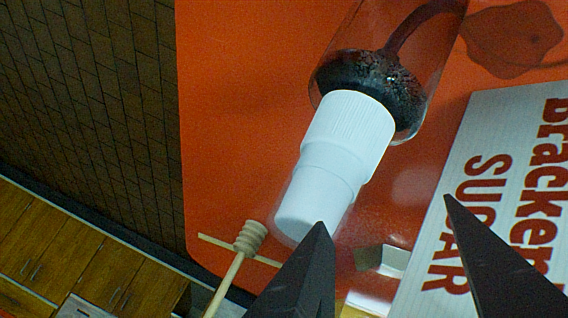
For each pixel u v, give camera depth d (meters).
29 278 3.566
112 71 2.237
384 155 0.317
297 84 0.301
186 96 0.361
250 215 0.465
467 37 0.226
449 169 0.224
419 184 0.324
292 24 0.266
